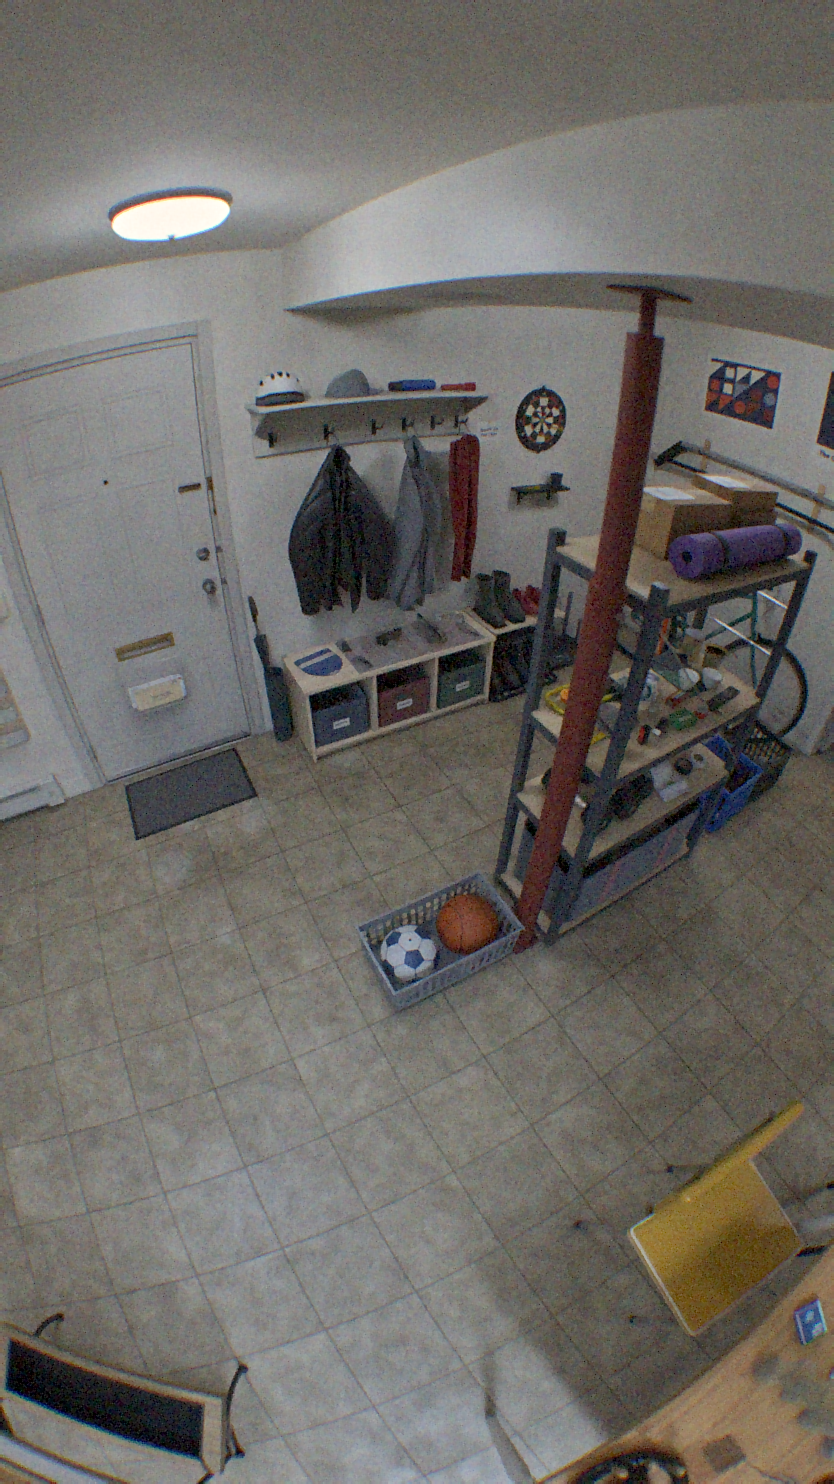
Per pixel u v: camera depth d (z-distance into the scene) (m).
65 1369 0.631
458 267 0.952
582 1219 1.273
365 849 2.492
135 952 2.013
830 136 0.273
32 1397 0.473
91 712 2.500
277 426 2.183
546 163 0.637
